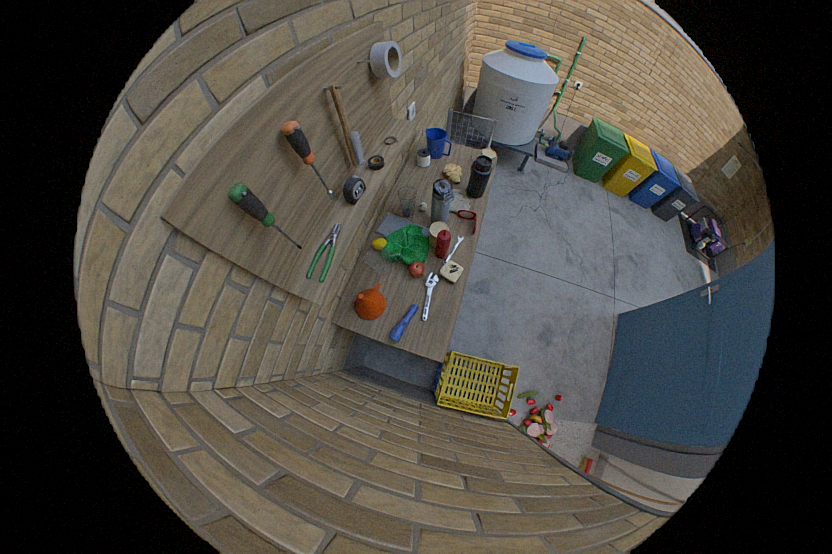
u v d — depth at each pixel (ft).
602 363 5.171
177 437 0.497
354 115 1.834
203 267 0.970
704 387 1.884
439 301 3.022
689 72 2.346
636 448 2.865
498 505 0.981
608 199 7.323
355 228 1.997
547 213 6.944
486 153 3.641
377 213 3.482
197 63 0.461
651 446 2.499
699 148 4.444
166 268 0.724
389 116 2.511
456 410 3.805
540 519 0.795
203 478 0.404
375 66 1.646
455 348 5.439
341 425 1.674
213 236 0.939
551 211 6.980
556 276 6.136
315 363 2.761
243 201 0.955
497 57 4.704
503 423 3.438
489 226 6.710
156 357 0.669
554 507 0.928
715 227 5.345
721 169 4.112
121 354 0.427
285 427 1.229
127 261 0.485
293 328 2.094
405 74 2.577
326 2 0.891
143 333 0.592
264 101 0.925
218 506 0.322
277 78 0.973
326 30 1.076
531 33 4.712
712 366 1.892
